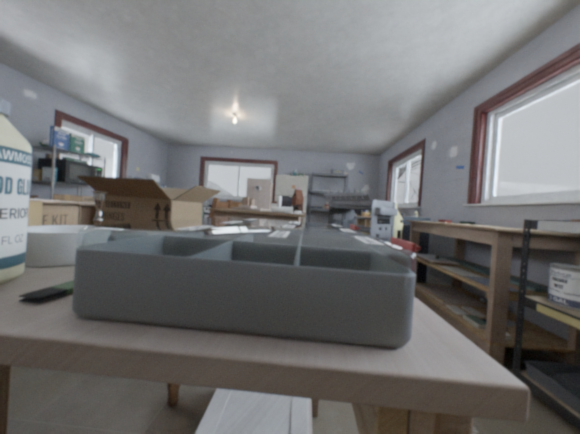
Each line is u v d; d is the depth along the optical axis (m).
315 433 0.899
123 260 0.148
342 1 1.637
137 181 0.721
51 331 0.137
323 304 0.142
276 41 2.072
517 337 1.240
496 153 2.269
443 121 3.051
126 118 4.325
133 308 0.148
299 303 0.143
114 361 0.128
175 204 0.808
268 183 2.027
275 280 0.143
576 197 1.529
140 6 1.796
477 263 2.287
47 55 2.516
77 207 0.452
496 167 2.269
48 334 0.134
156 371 0.127
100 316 0.150
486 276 1.734
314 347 0.139
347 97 2.985
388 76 2.477
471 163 2.442
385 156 5.313
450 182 2.811
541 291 1.415
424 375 0.121
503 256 1.350
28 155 0.217
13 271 0.208
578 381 1.134
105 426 0.871
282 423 0.749
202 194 0.891
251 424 0.738
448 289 2.303
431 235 3.153
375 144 4.877
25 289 0.194
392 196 4.912
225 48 2.210
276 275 0.143
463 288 2.460
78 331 0.139
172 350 0.128
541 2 1.546
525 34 1.813
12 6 1.880
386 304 0.140
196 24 1.938
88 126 3.833
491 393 0.117
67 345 0.130
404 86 2.646
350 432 0.913
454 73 2.352
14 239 0.207
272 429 0.726
